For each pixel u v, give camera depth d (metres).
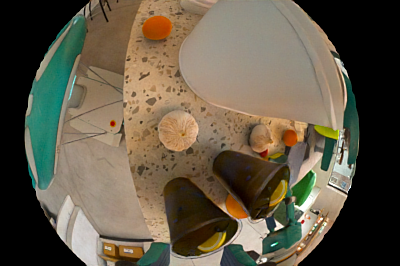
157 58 0.193
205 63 0.135
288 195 0.163
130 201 1.111
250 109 0.185
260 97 0.116
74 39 0.087
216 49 0.104
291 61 0.051
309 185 1.105
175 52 0.200
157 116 0.211
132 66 0.182
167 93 0.210
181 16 0.184
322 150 0.425
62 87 0.118
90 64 0.772
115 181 1.037
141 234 1.209
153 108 0.207
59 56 0.074
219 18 0.076
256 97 0.121
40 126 0.082
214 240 0.116
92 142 0.917
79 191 0.893
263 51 0.064
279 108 0.120
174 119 0.183
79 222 0.684
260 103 0.131
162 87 0.206
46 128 0.098
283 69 0.062
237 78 0.112
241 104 0.169
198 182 0.256
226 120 0.252
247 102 0.148
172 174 0.236
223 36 0.085
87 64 0.757
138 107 0.199
